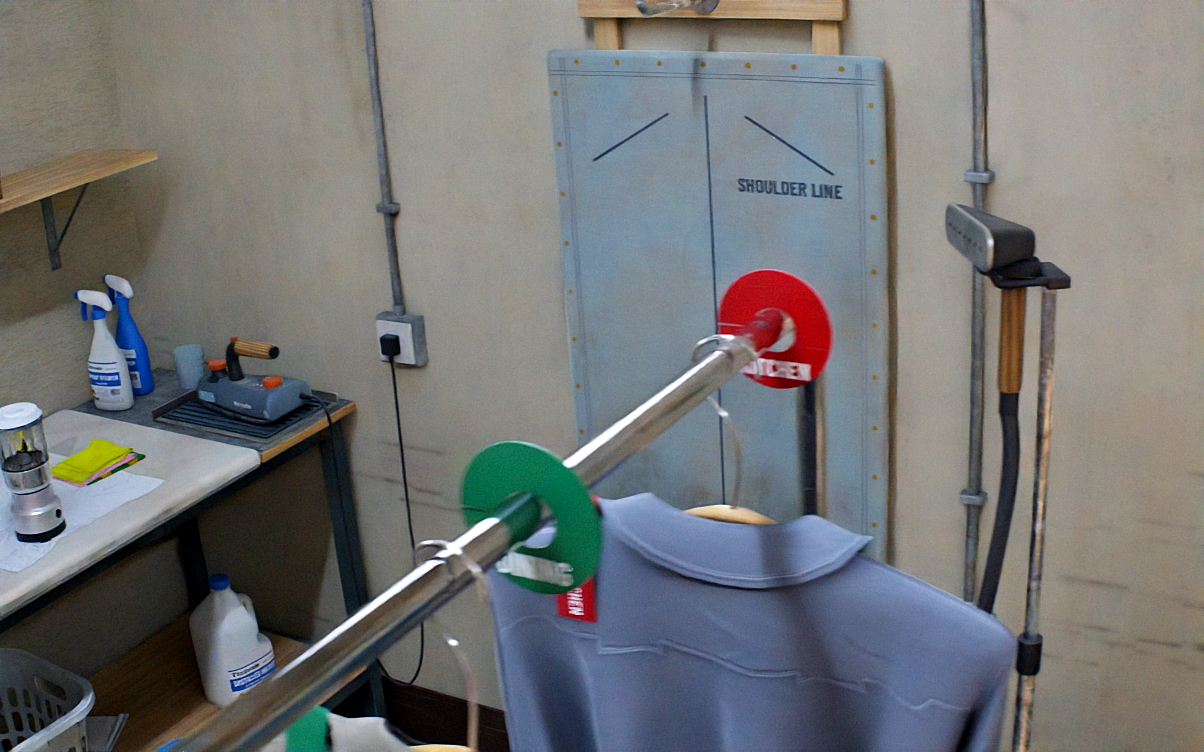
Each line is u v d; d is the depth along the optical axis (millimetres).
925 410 2402
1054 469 2320
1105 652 2383
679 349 2533
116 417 3017
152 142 3091
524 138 2606
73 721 2531
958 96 2186
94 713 3022
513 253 2707
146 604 3375
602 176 2488
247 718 608
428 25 2623
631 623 1118
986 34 2128
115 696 3089
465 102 2642
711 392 975
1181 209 2069
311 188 2900
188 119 3011
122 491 2610
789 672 1063
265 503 3304
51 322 3019
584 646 1145
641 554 1082
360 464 3100
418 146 2730
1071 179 2141
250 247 3044
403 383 2956
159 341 3301
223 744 592
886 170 2262
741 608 1063
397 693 3299
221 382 2956
